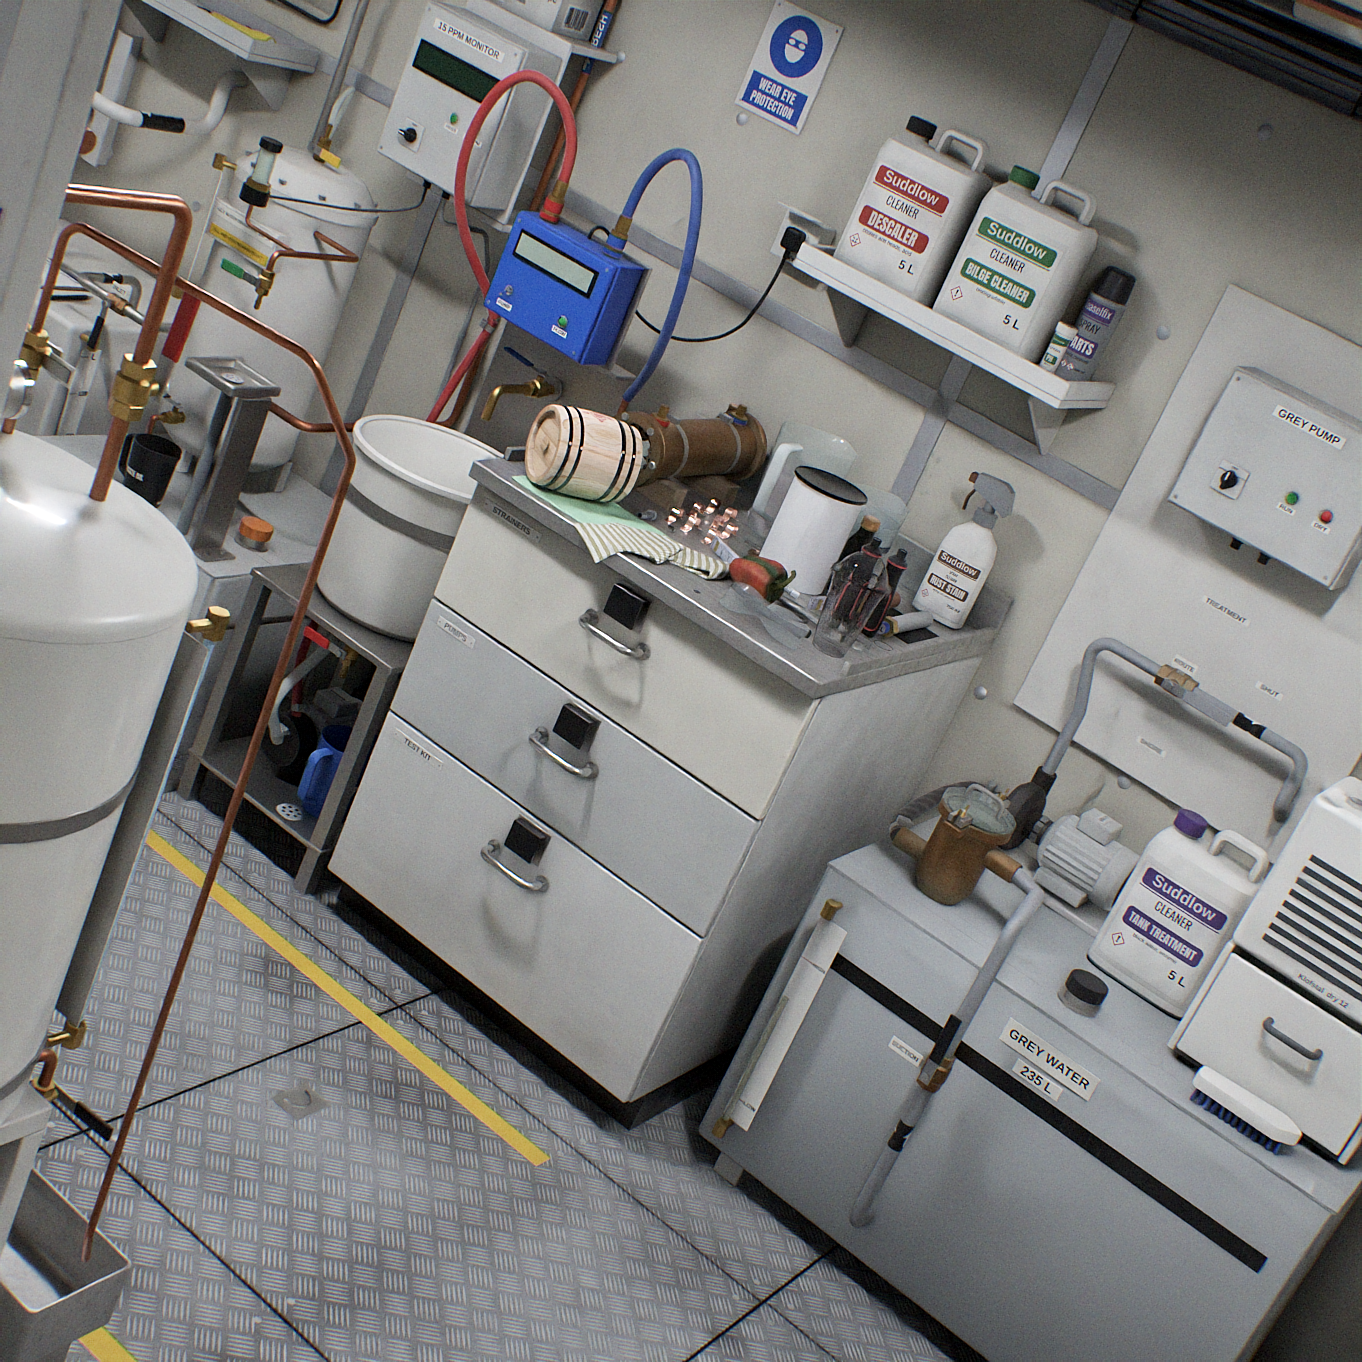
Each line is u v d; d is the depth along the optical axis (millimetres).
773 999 3270
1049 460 3464
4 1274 2337
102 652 1704
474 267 3731
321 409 4321
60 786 1753
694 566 3222
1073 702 3476
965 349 3292
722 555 3344
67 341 3999
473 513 3340
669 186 3806
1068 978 3076
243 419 3661
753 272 3731
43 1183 2376
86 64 1317
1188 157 3285
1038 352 3353
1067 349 3338
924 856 3214
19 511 1717
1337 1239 3351
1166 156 3304
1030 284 3279
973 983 3077
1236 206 3253
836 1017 3211
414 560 3511
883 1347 3149
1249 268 3253
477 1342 2803
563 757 3297
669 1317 3011
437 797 3447
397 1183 3039
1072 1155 3022
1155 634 3385
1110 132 3349
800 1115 3267
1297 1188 2845
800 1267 3248
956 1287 3150
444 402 3840
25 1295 2322
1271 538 3156
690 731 3162
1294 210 3206
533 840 3321
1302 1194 2843
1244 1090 2944
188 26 4134
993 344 3265
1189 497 3218
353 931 3612
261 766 3805
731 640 3075
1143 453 3362
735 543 3454
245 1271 2748
